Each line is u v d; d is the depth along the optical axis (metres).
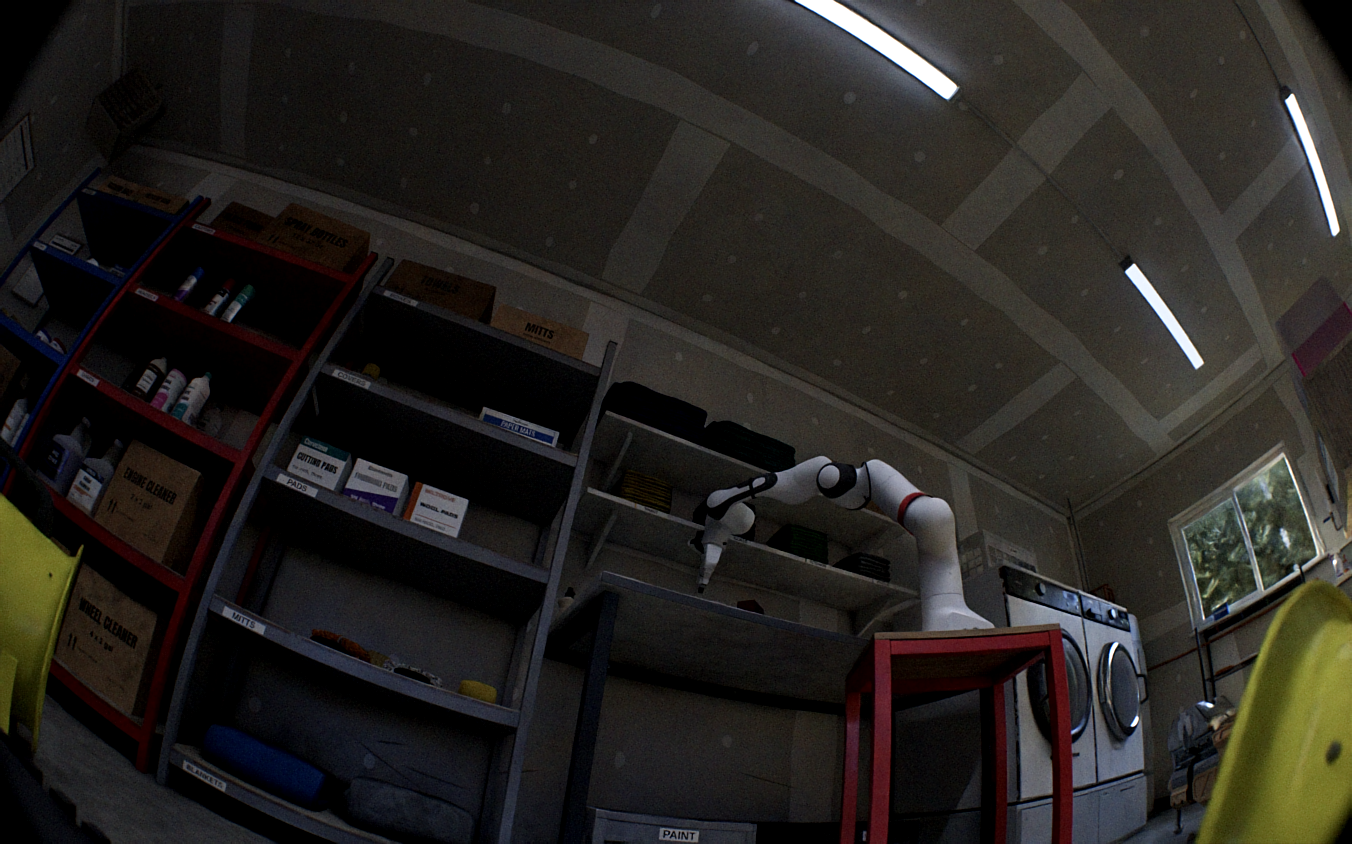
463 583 1.574
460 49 1.760
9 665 0.224
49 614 0.327
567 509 1.605
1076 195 1.919
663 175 2.234
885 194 2.161
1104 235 2.019
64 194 1.371
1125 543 3.344
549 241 2.563
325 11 1.508
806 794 1.902
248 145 2.019
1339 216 1.178
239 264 1.555
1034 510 3.745
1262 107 1.091
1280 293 1.817
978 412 3.164
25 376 0.869
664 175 2.234
